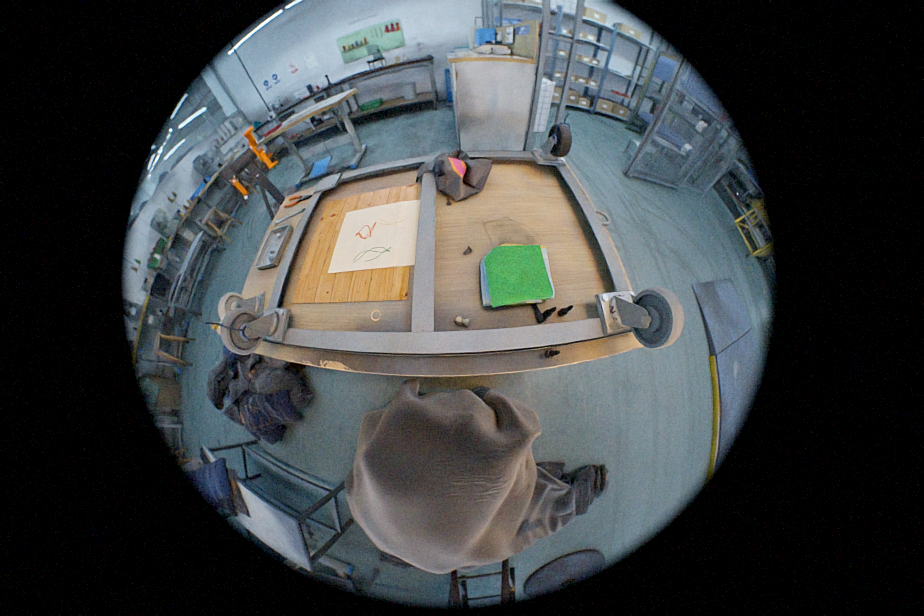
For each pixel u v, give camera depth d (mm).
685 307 802
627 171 1366
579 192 428
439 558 160
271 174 2317
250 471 580
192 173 1198
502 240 424
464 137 1331
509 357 321
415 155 1696
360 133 2253
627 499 398
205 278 1488
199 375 909
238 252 1520
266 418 649
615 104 1922
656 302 192
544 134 1762
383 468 290
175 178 904
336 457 705
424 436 345
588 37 1008
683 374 634
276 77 1475
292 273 454
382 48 1621
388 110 2648
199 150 1175
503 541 219
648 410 619
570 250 397
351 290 407
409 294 391
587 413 702
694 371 612
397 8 1017
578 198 418
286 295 426
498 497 247
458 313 365
